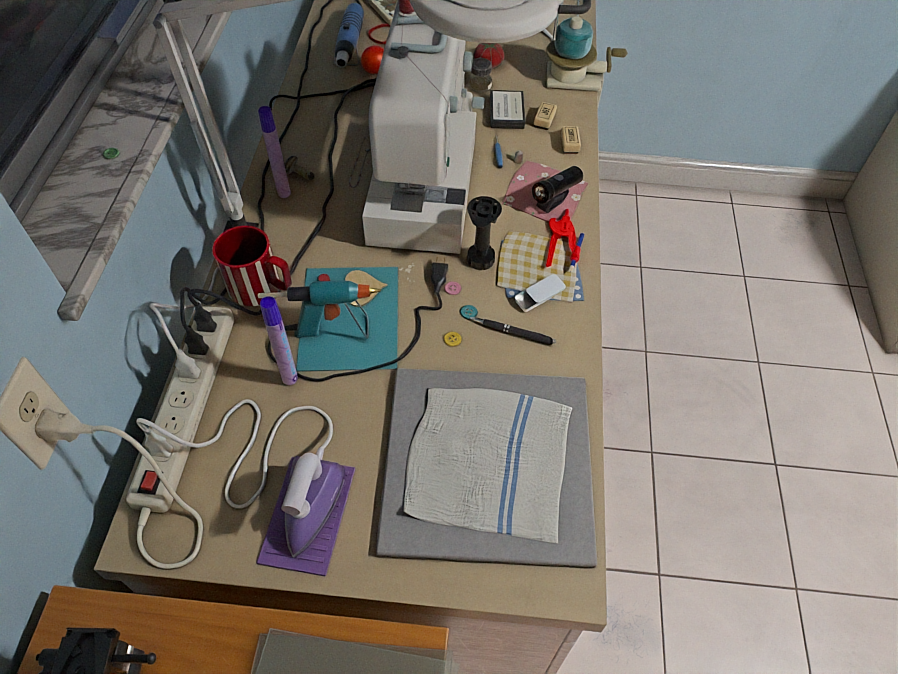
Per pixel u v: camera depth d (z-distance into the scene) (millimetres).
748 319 2133
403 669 826
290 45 1669
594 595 918
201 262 1276
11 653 837
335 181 1337
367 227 1203
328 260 1227
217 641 839
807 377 2021
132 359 1059
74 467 932
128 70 1127
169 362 1184
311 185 1330
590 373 1109
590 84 1502
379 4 1647
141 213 1045
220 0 907
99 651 746
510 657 1125
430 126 1042
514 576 929
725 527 1766
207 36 1183
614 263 2246
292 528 921
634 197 2415
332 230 1267
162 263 1126
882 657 1603
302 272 1211
